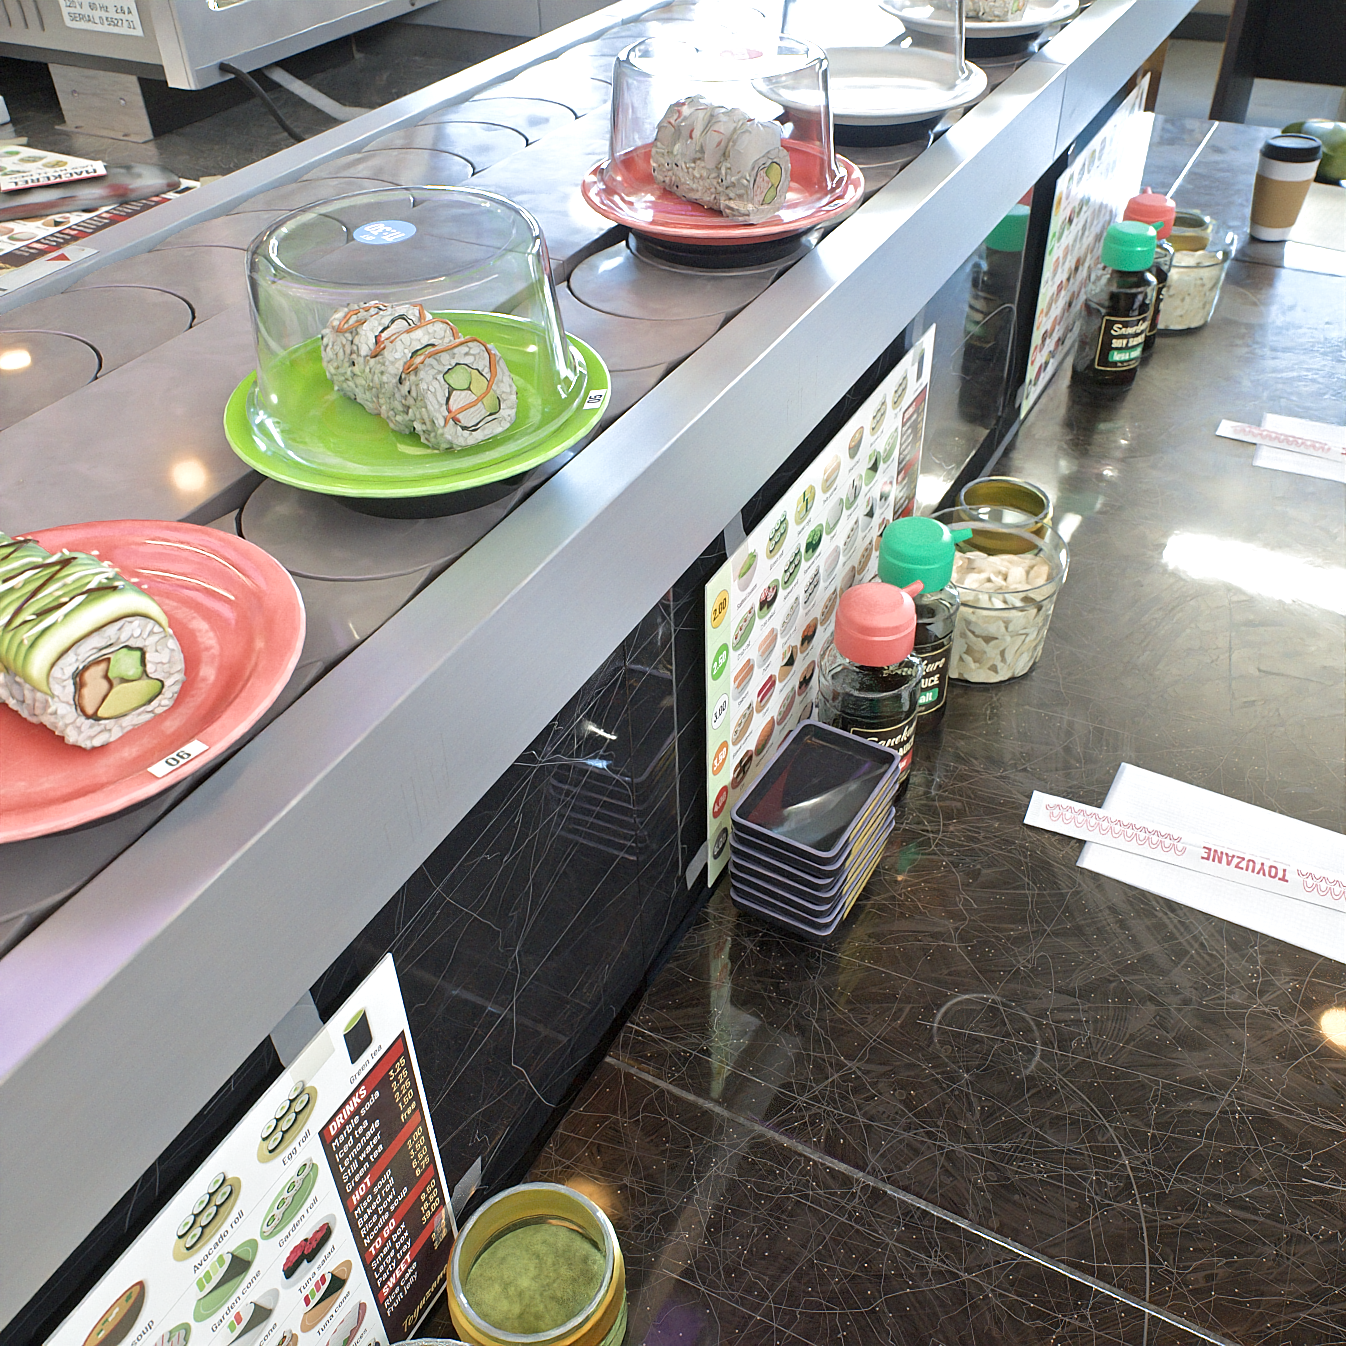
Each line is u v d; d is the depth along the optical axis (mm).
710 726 689
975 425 1082
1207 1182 622
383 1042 475
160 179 1048
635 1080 673
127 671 365
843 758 749
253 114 1220
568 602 485
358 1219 497
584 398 503
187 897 344
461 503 486
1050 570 910
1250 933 737
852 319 676
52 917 340
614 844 644
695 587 643
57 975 325
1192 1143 638
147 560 433
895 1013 701
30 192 1014
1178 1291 583
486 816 518
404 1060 493
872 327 709
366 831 408
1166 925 742
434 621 436
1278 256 1480
